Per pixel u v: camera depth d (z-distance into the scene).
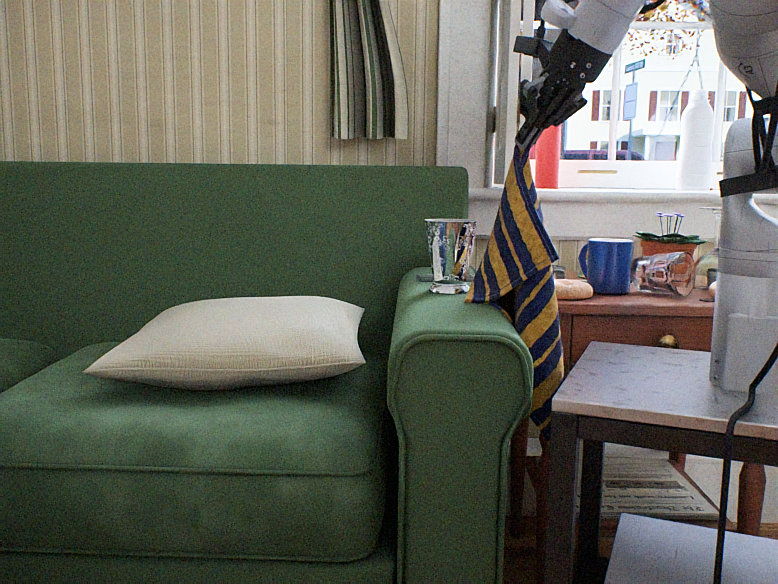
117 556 0.970
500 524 0.922
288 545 0.945
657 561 0.985
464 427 0.911
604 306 1.238
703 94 1.678
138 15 1.702
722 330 0.914
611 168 1.829
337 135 1.597
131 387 1.141
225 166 1.597
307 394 1.123
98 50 1.718
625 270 1.319
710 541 1.042
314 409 1.028
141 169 1.593
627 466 1.597
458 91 1.681
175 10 1.698
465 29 1.661
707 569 0.967
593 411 0.846
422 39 1.686
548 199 1.689
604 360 1.049
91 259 1.572
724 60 0.764
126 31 1.709
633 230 1.713
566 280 1.315
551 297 1.048
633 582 0.933
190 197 1.577
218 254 1.563
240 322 1.126
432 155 1.723
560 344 1.053
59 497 0.946
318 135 1.727
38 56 1.725
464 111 1.687
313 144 1.730
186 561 0.965
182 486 0.942
